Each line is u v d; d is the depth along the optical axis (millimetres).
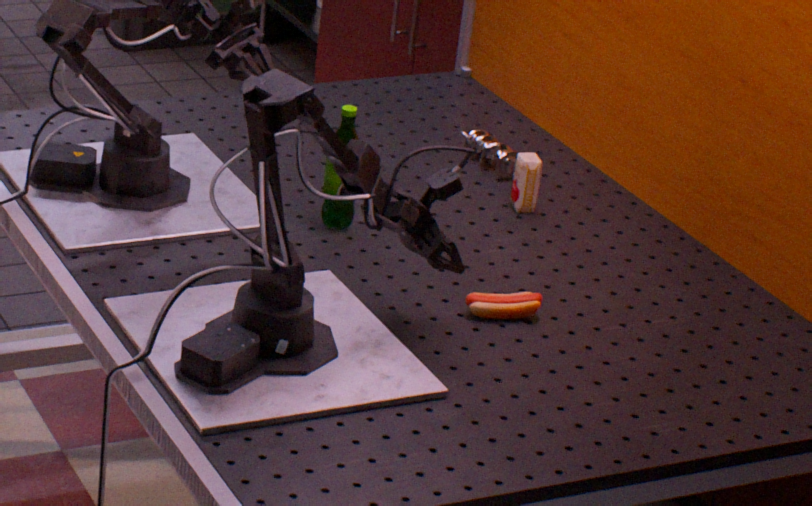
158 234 3480
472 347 3203
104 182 3620
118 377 3093
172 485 4133
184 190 3635
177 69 6322
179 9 3551
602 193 3796
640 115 3757
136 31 6422
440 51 4800
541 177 3847
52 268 3372
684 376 3160
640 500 2940
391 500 2781
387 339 3182
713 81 3543
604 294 3406
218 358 2982
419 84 4262
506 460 2896
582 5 3903
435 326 3261
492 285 3411
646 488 2935
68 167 3612
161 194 3612
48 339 4212
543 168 3888
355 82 4249
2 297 4843
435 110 4131
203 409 2948
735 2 3466
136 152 3597
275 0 6382
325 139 3023
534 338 3245
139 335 3143
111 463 4195
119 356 3111
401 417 2989
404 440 2929
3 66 6250
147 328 3166
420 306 3323
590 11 3879
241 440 2901
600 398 3079
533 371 3144
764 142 3428
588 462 2906
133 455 4229
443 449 2913
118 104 3479
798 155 3349
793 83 3344
